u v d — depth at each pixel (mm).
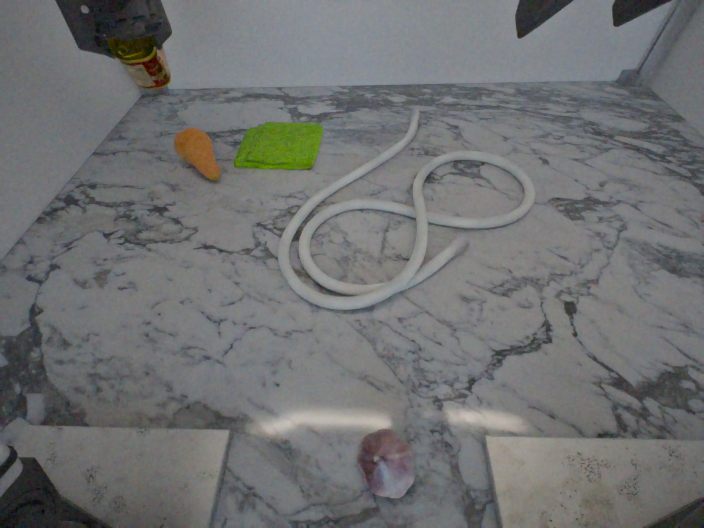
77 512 316
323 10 752
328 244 541
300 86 881
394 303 470
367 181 635
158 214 597
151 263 528
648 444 344
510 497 321
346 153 692
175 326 458
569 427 367
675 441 345
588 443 347
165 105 841
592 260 505
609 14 744
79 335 454
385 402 389
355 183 633
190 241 554
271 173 659
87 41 416
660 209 566
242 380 410
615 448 343
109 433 366
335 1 739
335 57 825
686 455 337
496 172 640
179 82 881
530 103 793
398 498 333
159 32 434
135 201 620
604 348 421
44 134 612
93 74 722
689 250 511
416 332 442
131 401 399
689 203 573
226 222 579
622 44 788
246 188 633
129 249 547
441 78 856
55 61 634
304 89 871
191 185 644
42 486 240
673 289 470
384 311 463
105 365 427
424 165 637
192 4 750
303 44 805
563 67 829
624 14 190
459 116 767
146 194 631
